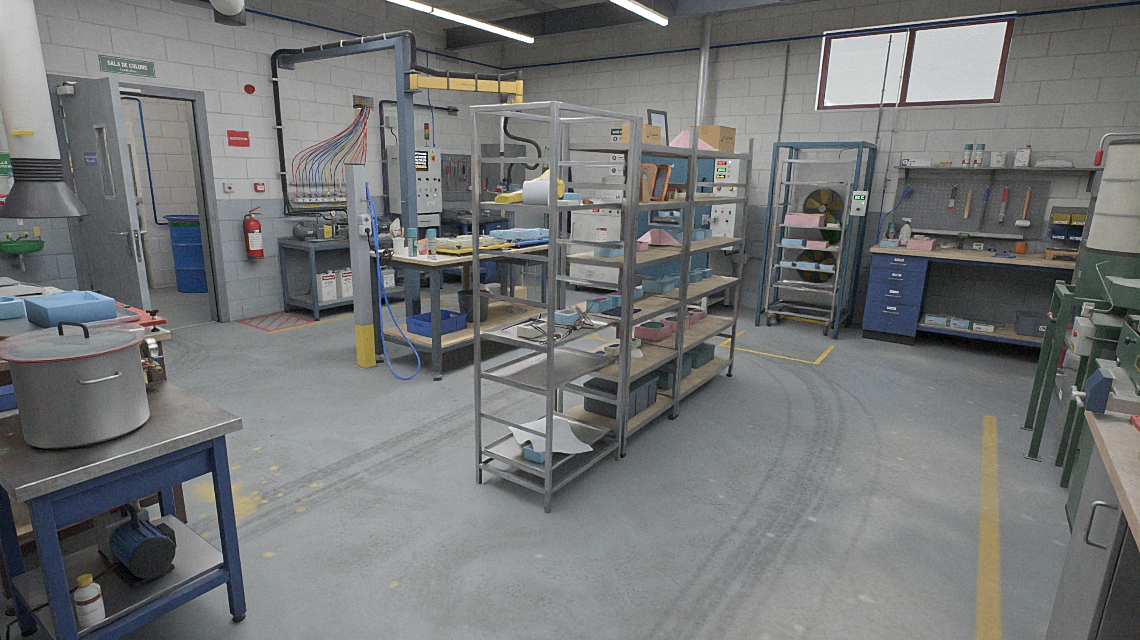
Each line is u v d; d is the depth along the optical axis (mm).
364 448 3309
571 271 7728
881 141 5967
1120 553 1399
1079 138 5107
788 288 6032
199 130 5424
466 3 6879
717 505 2816
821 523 2688
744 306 7095
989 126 5447
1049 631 1865
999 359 5227
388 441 3400
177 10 5149
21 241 4466
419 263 4229
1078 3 4961
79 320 2103
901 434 3645
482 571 2316
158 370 1884
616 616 2096
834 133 6199
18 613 1922
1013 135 5359
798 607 2160
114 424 1719
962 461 3311
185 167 7461
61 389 1622
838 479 3084
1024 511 2822
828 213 6186
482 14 7268
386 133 7096
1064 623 1704
